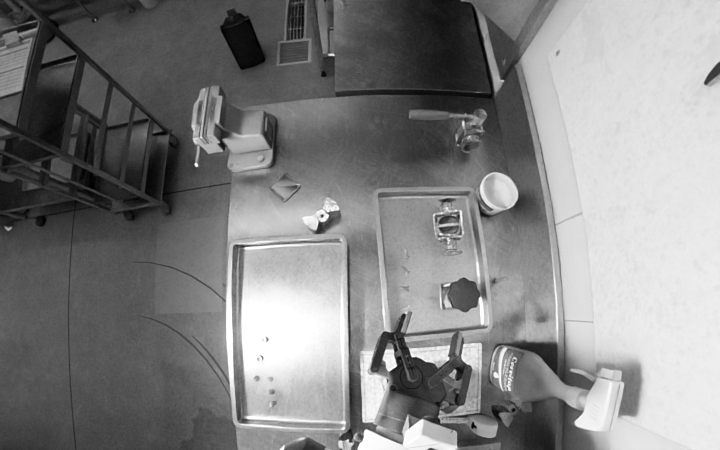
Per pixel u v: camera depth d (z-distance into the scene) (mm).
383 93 550
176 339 1421
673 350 223
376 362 282
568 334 399
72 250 1463
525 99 427
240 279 515
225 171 1464
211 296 1428
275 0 1531
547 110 391
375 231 519
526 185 464
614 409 234
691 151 192
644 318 256
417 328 505
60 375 1423
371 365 280
